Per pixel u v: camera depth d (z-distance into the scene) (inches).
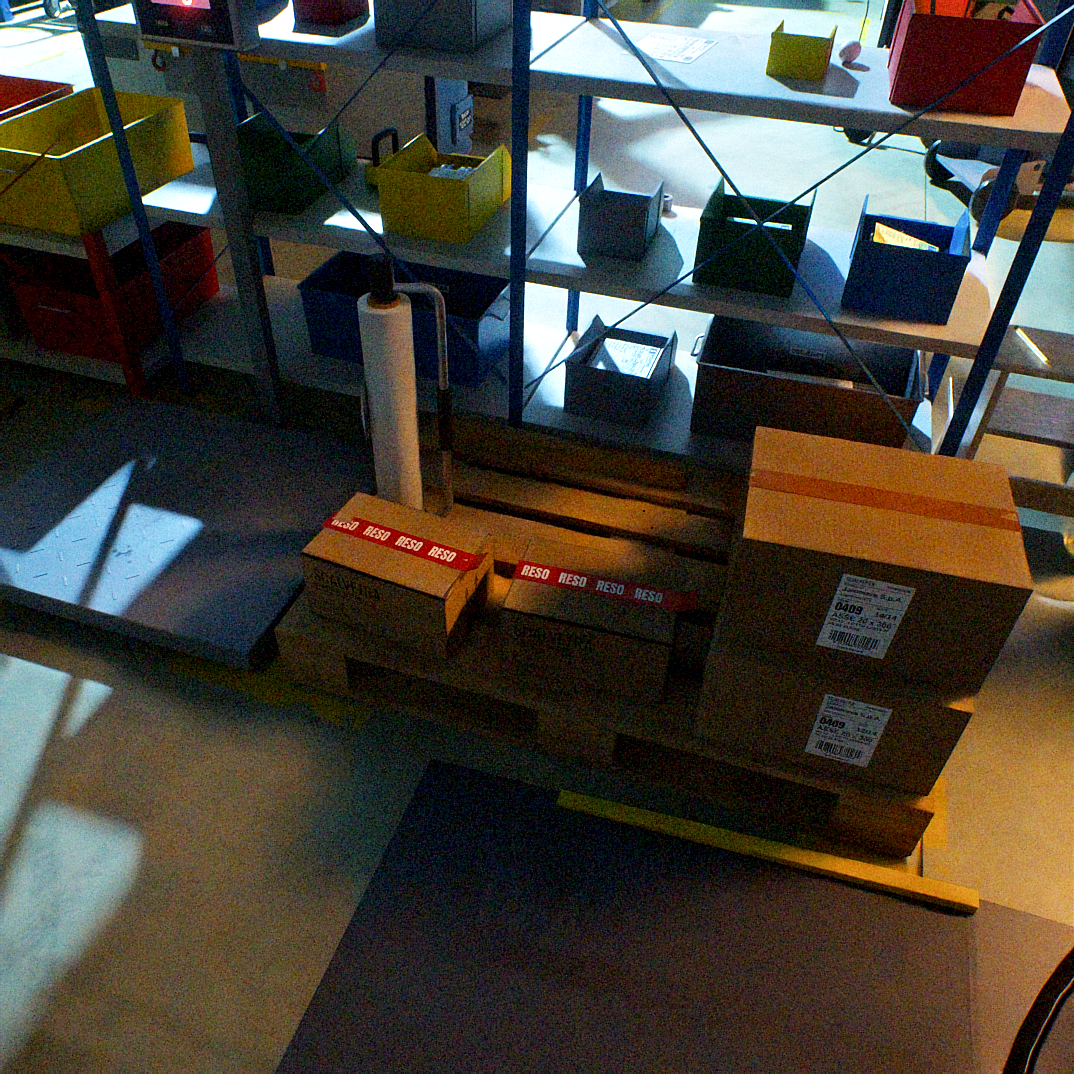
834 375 92.67
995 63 58.87
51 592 73.38
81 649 73.32
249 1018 52.63
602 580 63.77
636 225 78.77
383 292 62.84
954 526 52.07
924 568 49.30
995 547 50.77
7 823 61.53
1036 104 65.79
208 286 110.10
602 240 80.53
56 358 99.41
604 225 79.62
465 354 91.11
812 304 75.44
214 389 102.86
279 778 64.78
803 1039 50.66
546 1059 50.40
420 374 94.68
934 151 156.53
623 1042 50.91
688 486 82.53
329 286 98.15
